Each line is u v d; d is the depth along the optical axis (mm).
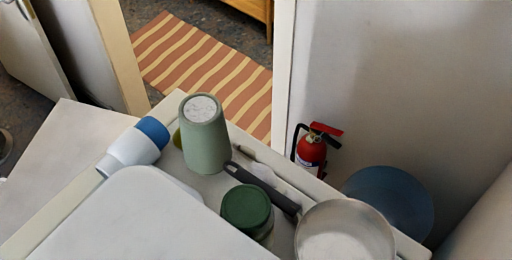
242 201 699
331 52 1332
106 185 513
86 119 2003
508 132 1108
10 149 2962
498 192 1044
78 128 1976
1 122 3112
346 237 830
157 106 1004
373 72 1277
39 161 1882
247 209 692
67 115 2016
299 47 1408
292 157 1701
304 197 880
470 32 993
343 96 1433
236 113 3135
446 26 1024
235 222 679
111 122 1993
